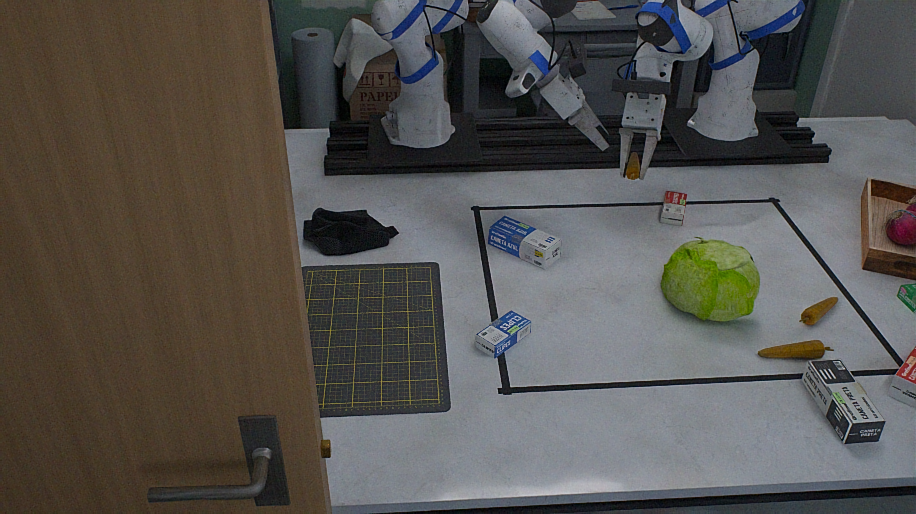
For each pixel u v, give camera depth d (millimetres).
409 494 1241
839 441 1338
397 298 1645
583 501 1257
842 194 2018
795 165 2144
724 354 1516
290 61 3513
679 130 2208
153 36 649
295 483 959
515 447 1321
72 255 761
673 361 1498
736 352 1521
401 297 1648
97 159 707
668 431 1353
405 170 2080
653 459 1303
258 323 820
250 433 900
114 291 787
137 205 735
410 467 1285
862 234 1846
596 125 1785
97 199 729
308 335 870
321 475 954
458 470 1281
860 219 1920
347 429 1351
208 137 701
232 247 766
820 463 1299
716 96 2126
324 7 3395
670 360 1500
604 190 2025
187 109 685
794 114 2325
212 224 751
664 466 1291
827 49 3102
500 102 3367
